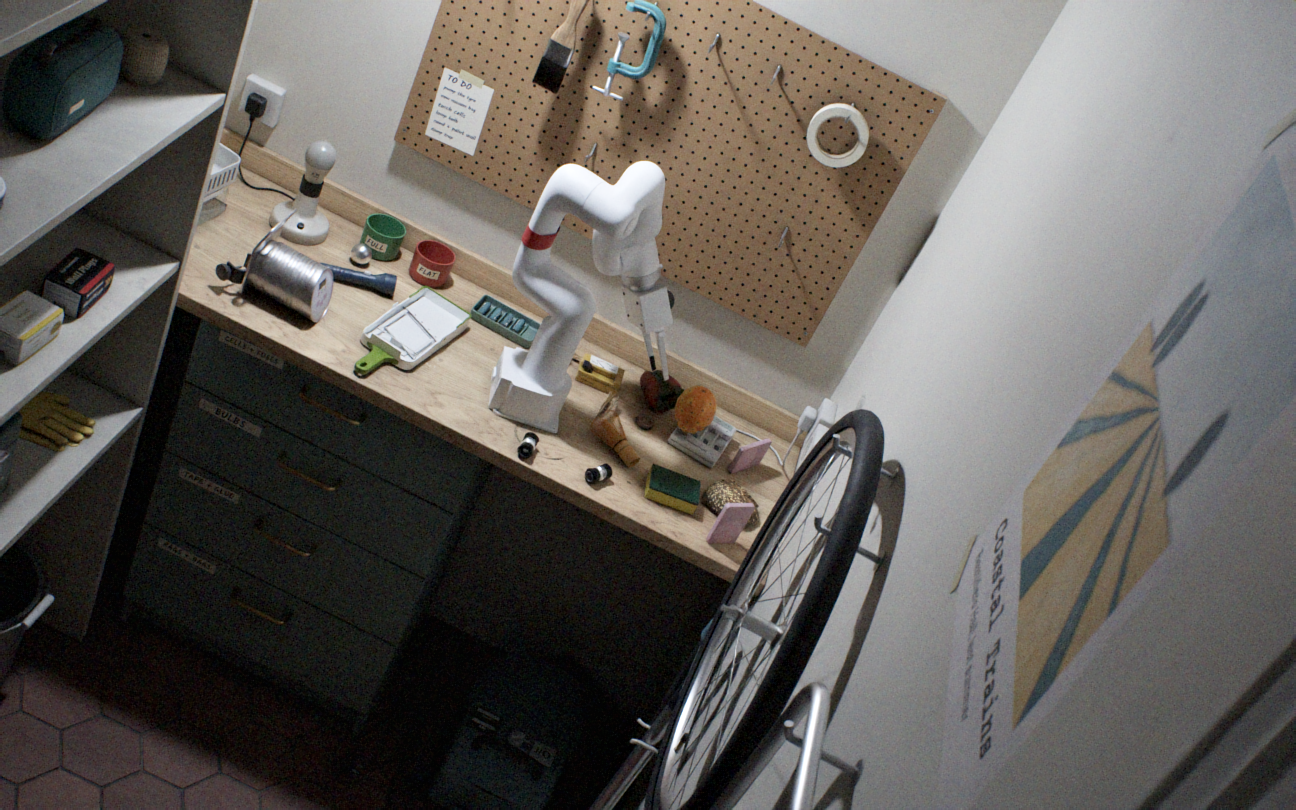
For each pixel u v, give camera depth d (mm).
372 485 2915
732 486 2914
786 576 2621
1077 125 2078
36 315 2317
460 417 2803
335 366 2769
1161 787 885
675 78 2838
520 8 2837
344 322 2883
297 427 2885
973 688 1367
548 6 2823
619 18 2804
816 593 1871
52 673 3118
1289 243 1147
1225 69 1528
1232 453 1068
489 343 3024
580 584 3534
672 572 3456
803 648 1857
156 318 2731
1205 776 853
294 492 2968
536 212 2705
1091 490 1314
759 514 2950
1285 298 1105
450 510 2903
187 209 2599
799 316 3030
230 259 2890
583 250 3091
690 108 2862
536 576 3551
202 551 3106
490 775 3145
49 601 2933
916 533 1859
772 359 3120
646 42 2816
